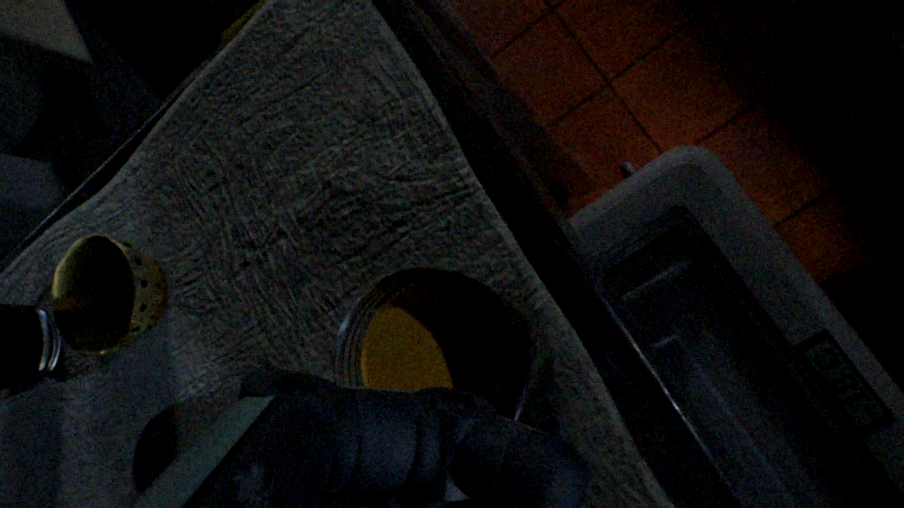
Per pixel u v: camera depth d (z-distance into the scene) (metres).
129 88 0.771
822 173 1.076
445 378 0.224
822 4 1.092
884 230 1.038
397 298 0.233
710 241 0.460
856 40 1.069
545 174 0.905
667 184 0.468
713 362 0.481
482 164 0.326
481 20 1.326
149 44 0.870
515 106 0.616
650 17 1.198
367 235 0.342
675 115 1.171
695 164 0.462
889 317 1.028
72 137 0.668
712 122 1.146
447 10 1.201
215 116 0.389
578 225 0.493
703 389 0.481
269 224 0.366
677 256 0.495
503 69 1.301
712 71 1.151
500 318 0.220
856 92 1.065
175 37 0.935
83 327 0.372
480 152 0.327
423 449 0.091
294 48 0.365
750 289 0.444
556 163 0.885
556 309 0.304
